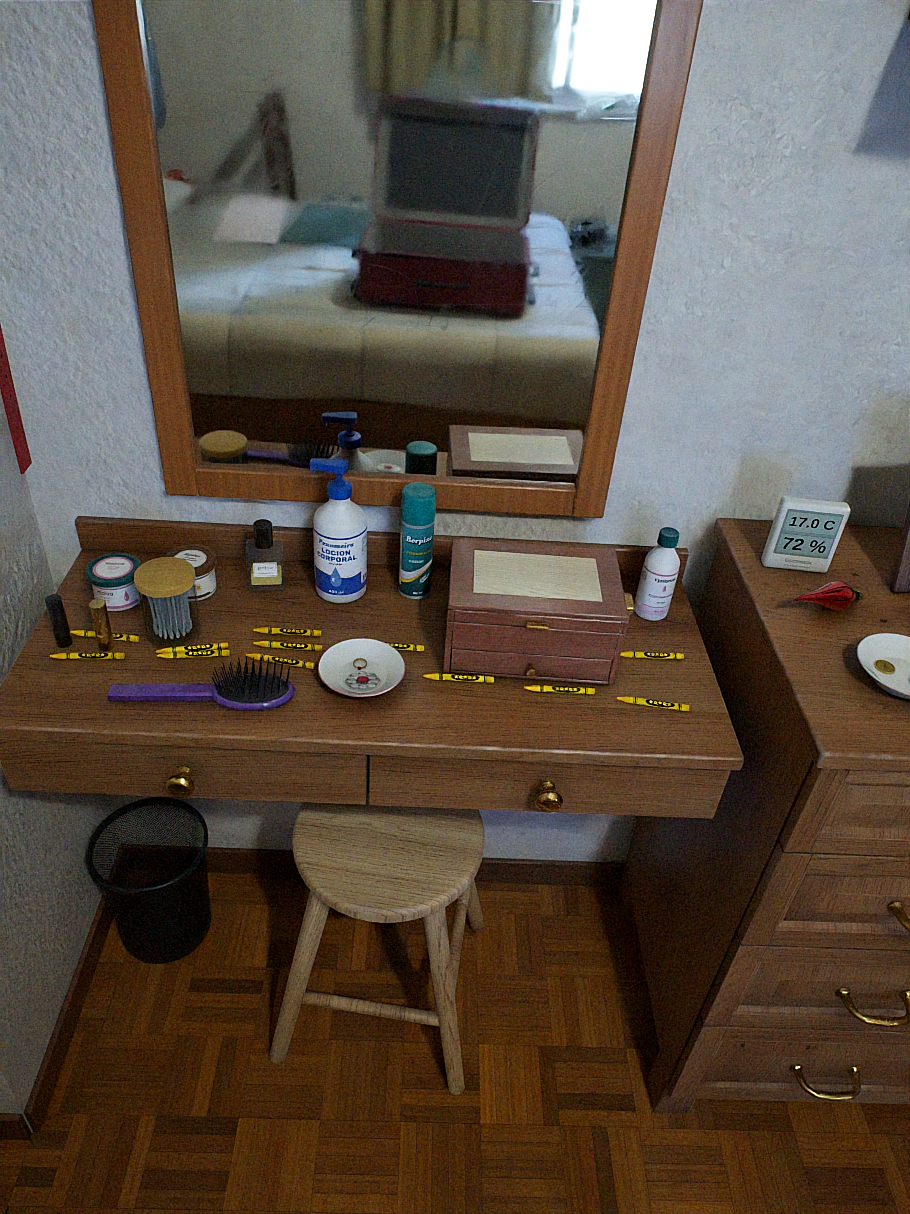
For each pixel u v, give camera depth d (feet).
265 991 5.251
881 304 3.646
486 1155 4.626
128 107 3.137
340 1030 5.096
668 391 3.873
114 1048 4.935
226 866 5.827
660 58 3.052
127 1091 4.760
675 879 4.663
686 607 4.246
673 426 3.974
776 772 3.448
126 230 3.392
